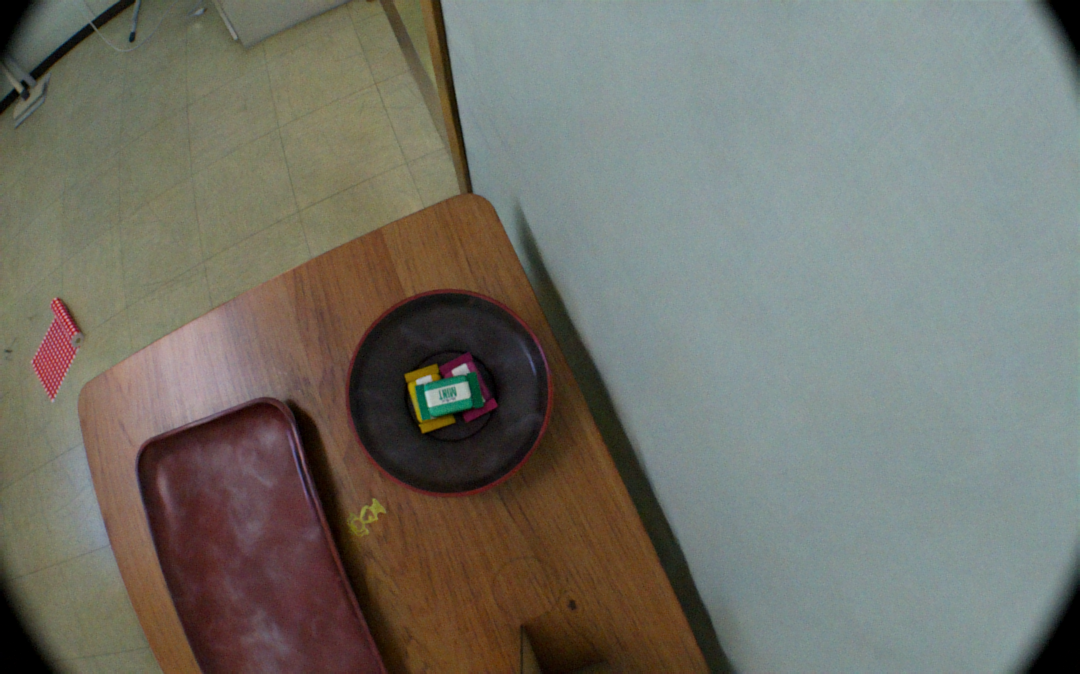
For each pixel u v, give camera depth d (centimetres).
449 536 44.2
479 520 44.7
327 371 47.7
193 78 141.4
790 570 23.3
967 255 8.4
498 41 35.0
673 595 43.1
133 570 41.1
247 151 133.0
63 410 111.6
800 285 15.3
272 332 48.5
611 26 19.2
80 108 140.6
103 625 95.6
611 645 41.8
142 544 42.0
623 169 25.0
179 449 44.4
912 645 13.5
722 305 21.1
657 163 21.3
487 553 43.9
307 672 39.4
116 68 145.2
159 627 39.6
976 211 7.8
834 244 12.9
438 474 43.5
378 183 130.3
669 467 39.4
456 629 41.9
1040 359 7.0
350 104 136.9
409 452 44.3
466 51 46.3
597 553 44.1
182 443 44.4
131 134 135.9
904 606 13.8
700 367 26.0
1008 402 8.2
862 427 14.4
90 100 141.4
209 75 141.4
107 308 120.2
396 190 129.8
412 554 43.7
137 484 43.7
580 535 44.5
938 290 9.7
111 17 154.0
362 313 49.2
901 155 9.3
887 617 15.1
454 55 52.7
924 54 7.3
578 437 46.7
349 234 126.6
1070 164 5.1
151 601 40.4
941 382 10.4
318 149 133.0
